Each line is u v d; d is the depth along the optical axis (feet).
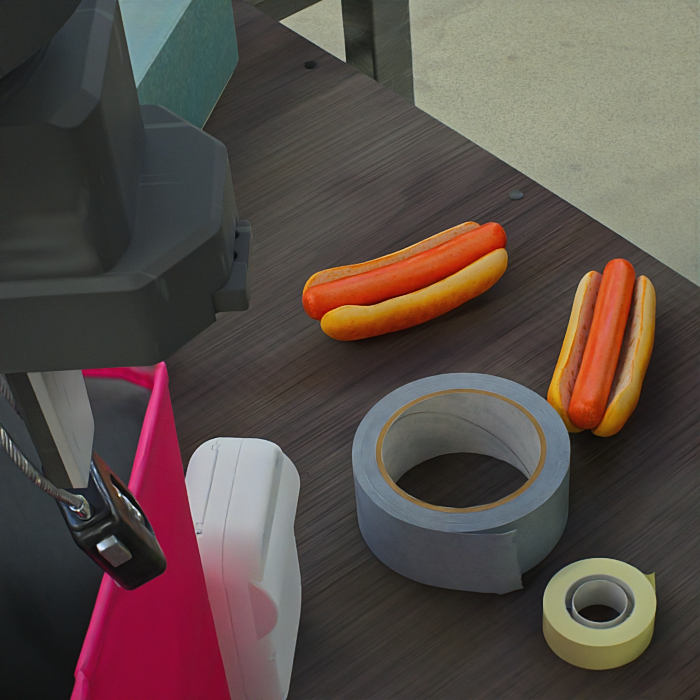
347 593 2.863
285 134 3.808
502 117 7.375
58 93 1.013
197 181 1.141
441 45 7.813
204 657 2.201
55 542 2.205
